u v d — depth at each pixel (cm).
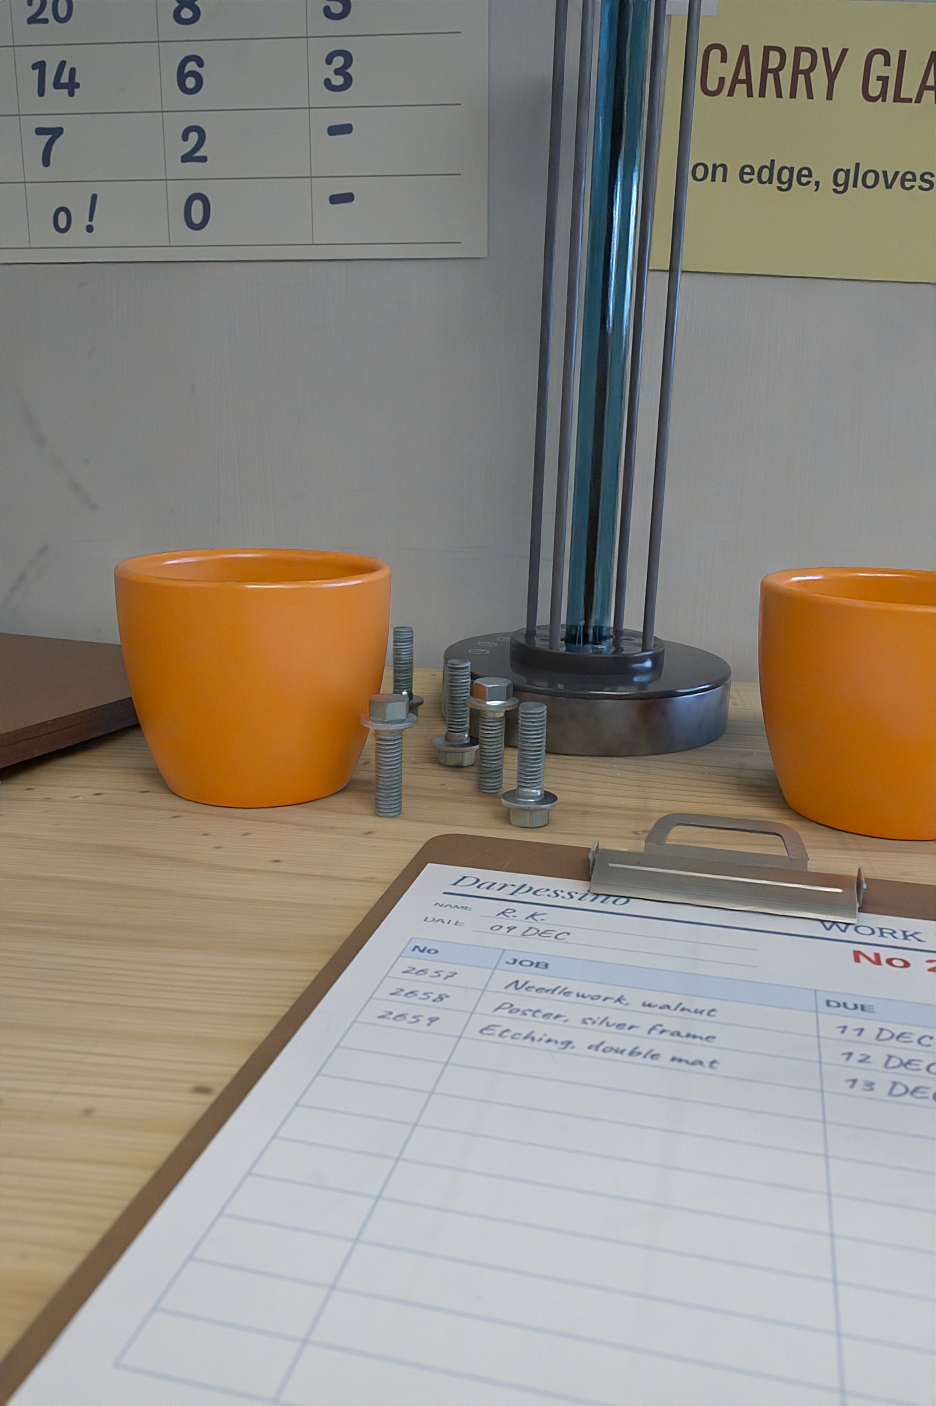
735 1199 25.6
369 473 77.2
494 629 78.8
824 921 39.8
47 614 81.8
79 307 76.7
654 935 38.5
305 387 76.3
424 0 70.2
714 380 73.6
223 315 75.8
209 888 42.4
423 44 70.7
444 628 79.1
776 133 69.9
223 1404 20.1
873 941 38.4
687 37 56.6
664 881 41.4
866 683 46.1
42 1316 22.0
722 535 75.8
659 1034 32.3
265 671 47.7
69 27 72.6
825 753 48.2
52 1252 24.1
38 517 80.3
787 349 72.8
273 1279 23.0
